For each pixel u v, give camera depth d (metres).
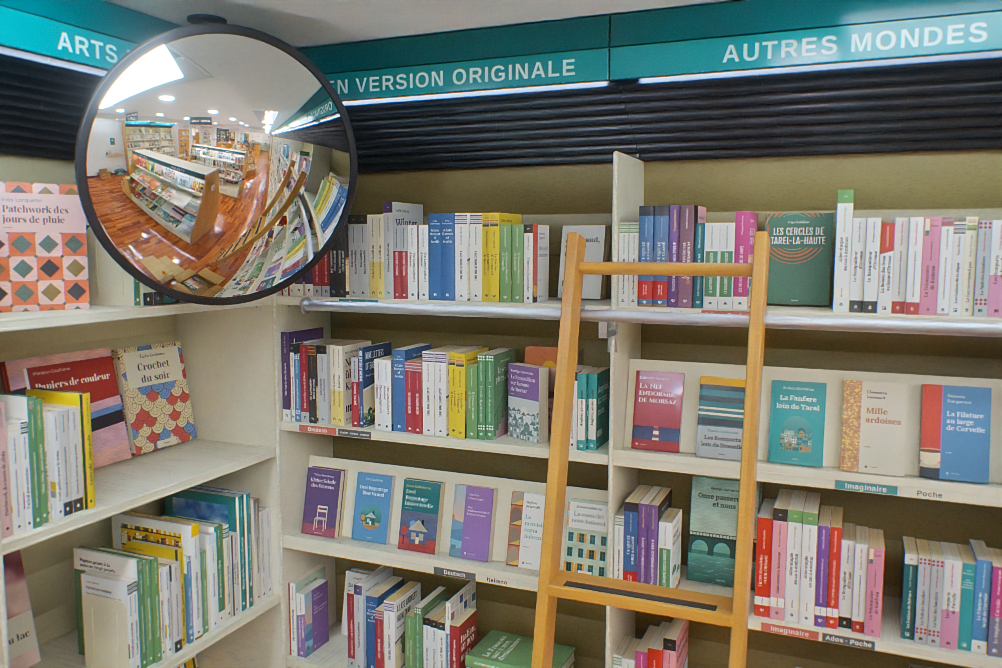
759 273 1.560
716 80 1.705
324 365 2.147
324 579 2.347
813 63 1.561
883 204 1.804
